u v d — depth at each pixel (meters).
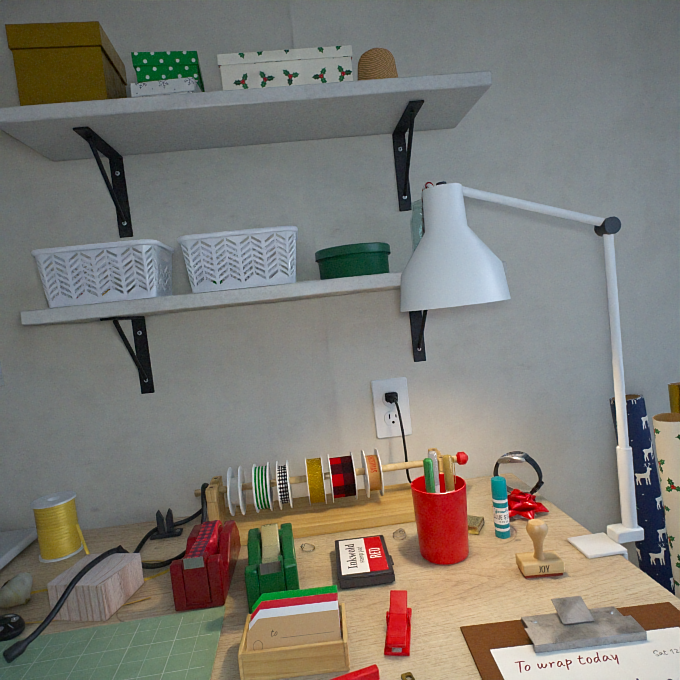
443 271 0.550
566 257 0.954
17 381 0.890
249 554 0.636
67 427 0.902
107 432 0.908
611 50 0.933
